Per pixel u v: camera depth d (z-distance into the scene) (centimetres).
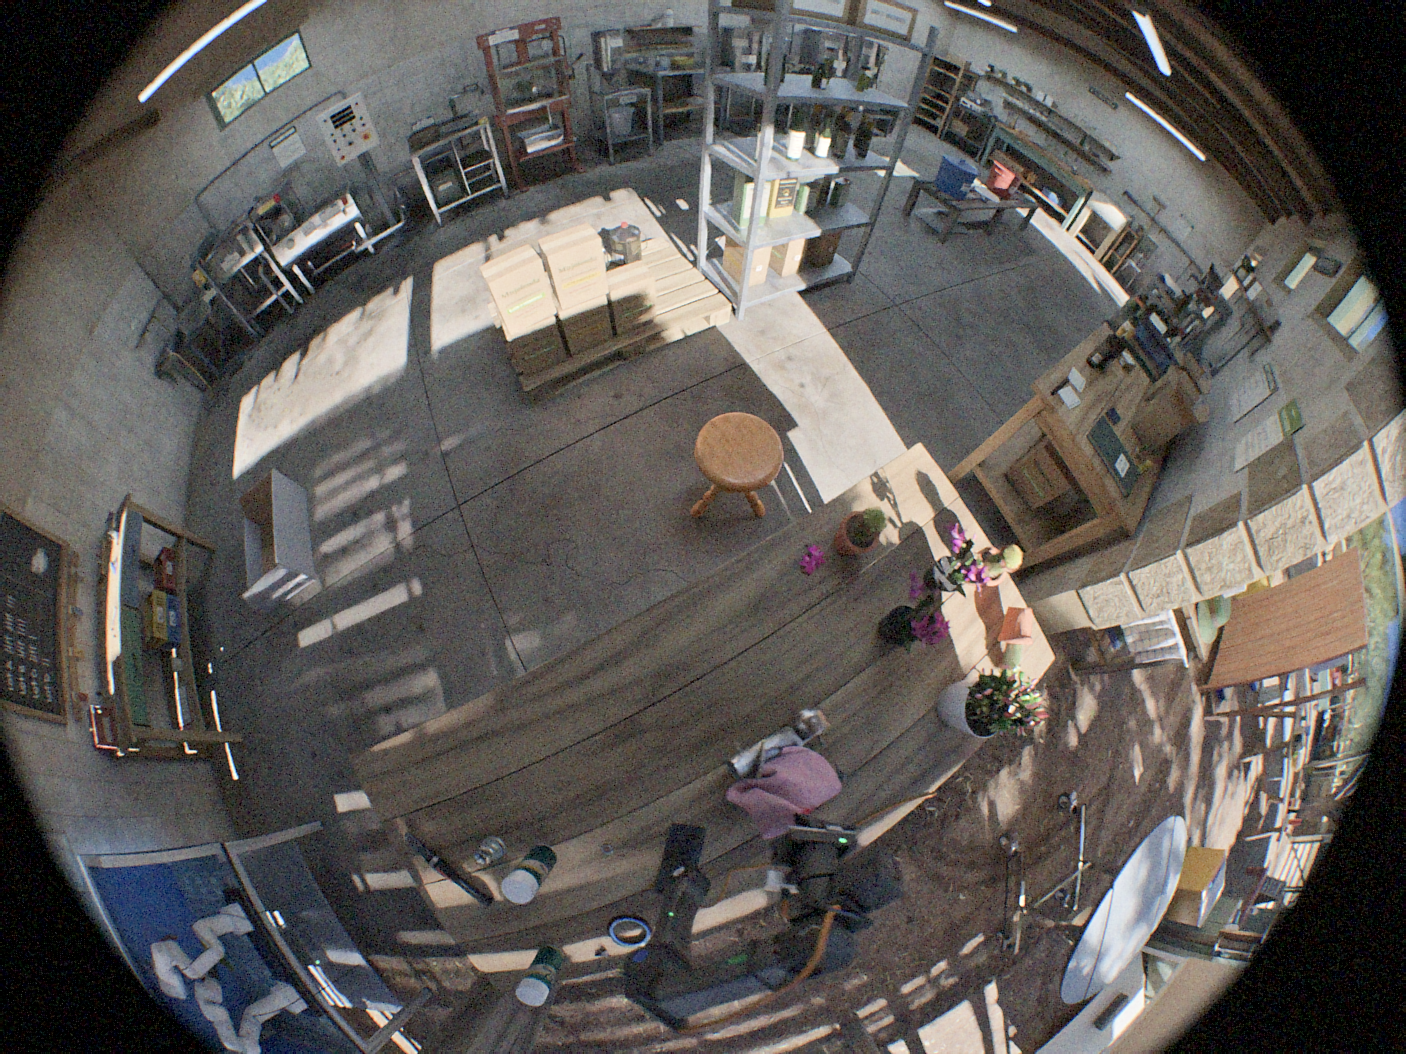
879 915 113.7
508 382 207.6
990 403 211.1
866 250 260.7
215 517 174.5
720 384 207.6
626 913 62.5
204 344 220.7
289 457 191.5
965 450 197.8
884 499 98.9
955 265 264.9
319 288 257.5
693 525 180.2
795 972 24.1
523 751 76.3
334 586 164.3
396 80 171.2
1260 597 106.5
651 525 179.9
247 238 160.8
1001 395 214.3
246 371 224.5
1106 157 230.7
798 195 183.5
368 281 252.6
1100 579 100.8
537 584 169.4
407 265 256.1
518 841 68.2
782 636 86.8
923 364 218.9
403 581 167.4
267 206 155.1
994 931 98.9
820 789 58.8
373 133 170.2
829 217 192.3
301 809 117.4
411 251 264.1
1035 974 74.2
